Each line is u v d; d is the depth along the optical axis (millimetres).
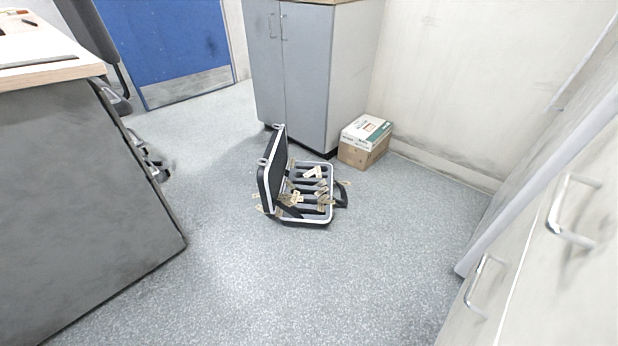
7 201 541
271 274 921
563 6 804
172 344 754
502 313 349
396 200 1211
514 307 326
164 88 1972
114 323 801
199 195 1244
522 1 856
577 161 463
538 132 988
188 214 1148
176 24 1836
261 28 1240
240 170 1396
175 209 1172
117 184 679
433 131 1273
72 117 548
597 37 788
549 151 593
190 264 954
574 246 284
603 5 753
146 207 774
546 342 228
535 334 250
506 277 420
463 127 1164
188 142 1625
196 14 1902
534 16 854
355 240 1035
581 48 820
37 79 475
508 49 933
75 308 767
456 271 872
